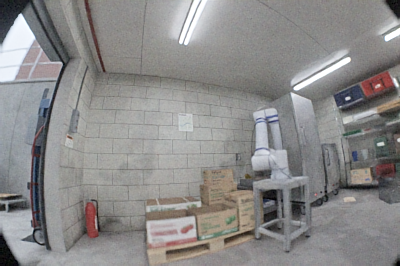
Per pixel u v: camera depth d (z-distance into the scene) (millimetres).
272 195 2182
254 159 1413
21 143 1668
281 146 1623
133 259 938
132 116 1875
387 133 1693
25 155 1680
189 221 1119
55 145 959
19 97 1726
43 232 737
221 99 2517
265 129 1570
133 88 1952
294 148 1864
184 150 2071
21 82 1763
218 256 1037
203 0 970
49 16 614
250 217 1342
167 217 1321
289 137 1950
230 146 2383
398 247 410
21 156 1632
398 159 1473
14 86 1668
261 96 2962
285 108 2013
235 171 2322
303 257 800
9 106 1587
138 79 2008
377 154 1657
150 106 2005
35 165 1169
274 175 1290
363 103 2114
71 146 1191
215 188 1711
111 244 1131
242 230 1262
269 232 1132
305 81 2319
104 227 1424
